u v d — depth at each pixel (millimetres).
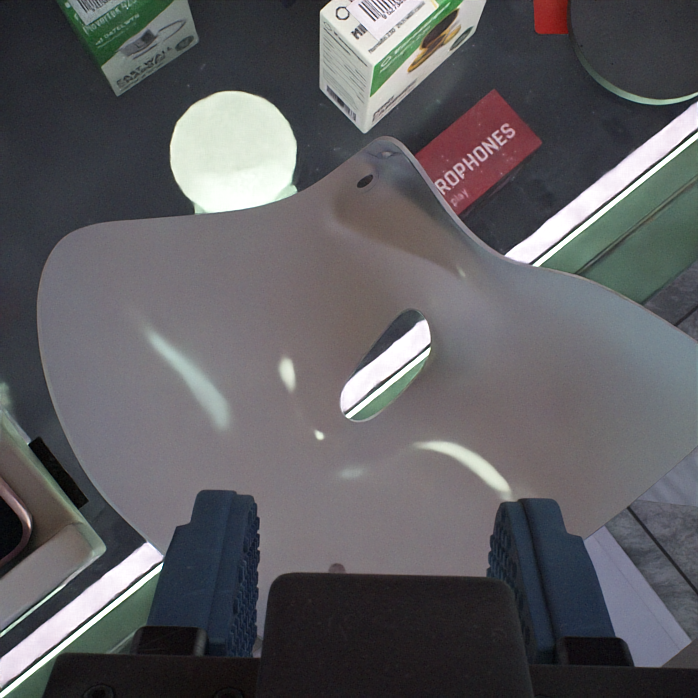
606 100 808
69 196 785
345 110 570
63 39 798
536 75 809
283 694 118
